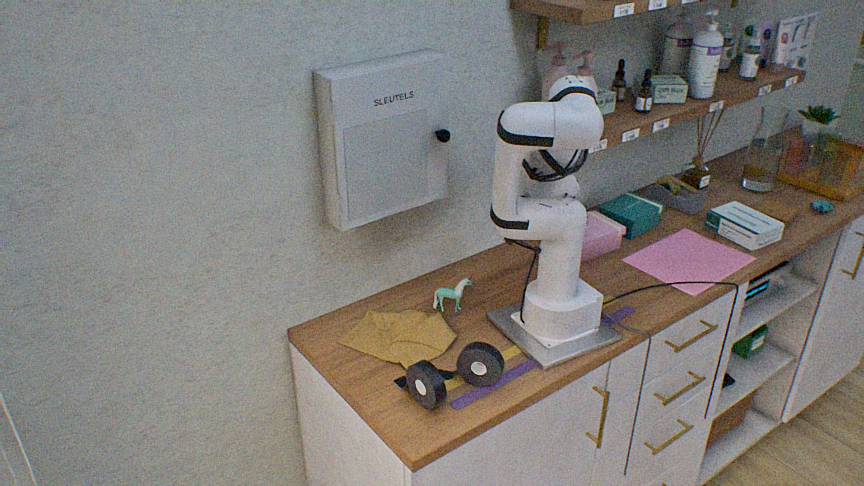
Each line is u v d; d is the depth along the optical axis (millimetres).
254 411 1510
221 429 1475
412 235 1582
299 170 1337
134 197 1166
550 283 1370
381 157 1354
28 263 1106
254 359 1453
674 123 1667
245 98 1214
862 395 2599
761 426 2330
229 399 1456
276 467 1617
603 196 1962
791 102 2404
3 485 1174
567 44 1636
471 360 1289
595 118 1173
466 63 1477
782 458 2338
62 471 1289
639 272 1653
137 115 1116
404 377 1333
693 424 1849
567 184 1394
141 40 1075
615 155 1920
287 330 1467
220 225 1283
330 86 1229
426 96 1362
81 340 1210
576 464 1536
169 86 1128
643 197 1863
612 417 1549
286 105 1266
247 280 1366
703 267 1671
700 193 1892
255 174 1284
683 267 1671
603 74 1755
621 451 1648
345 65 1296
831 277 2058
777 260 1725
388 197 1404
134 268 1216
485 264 1686
